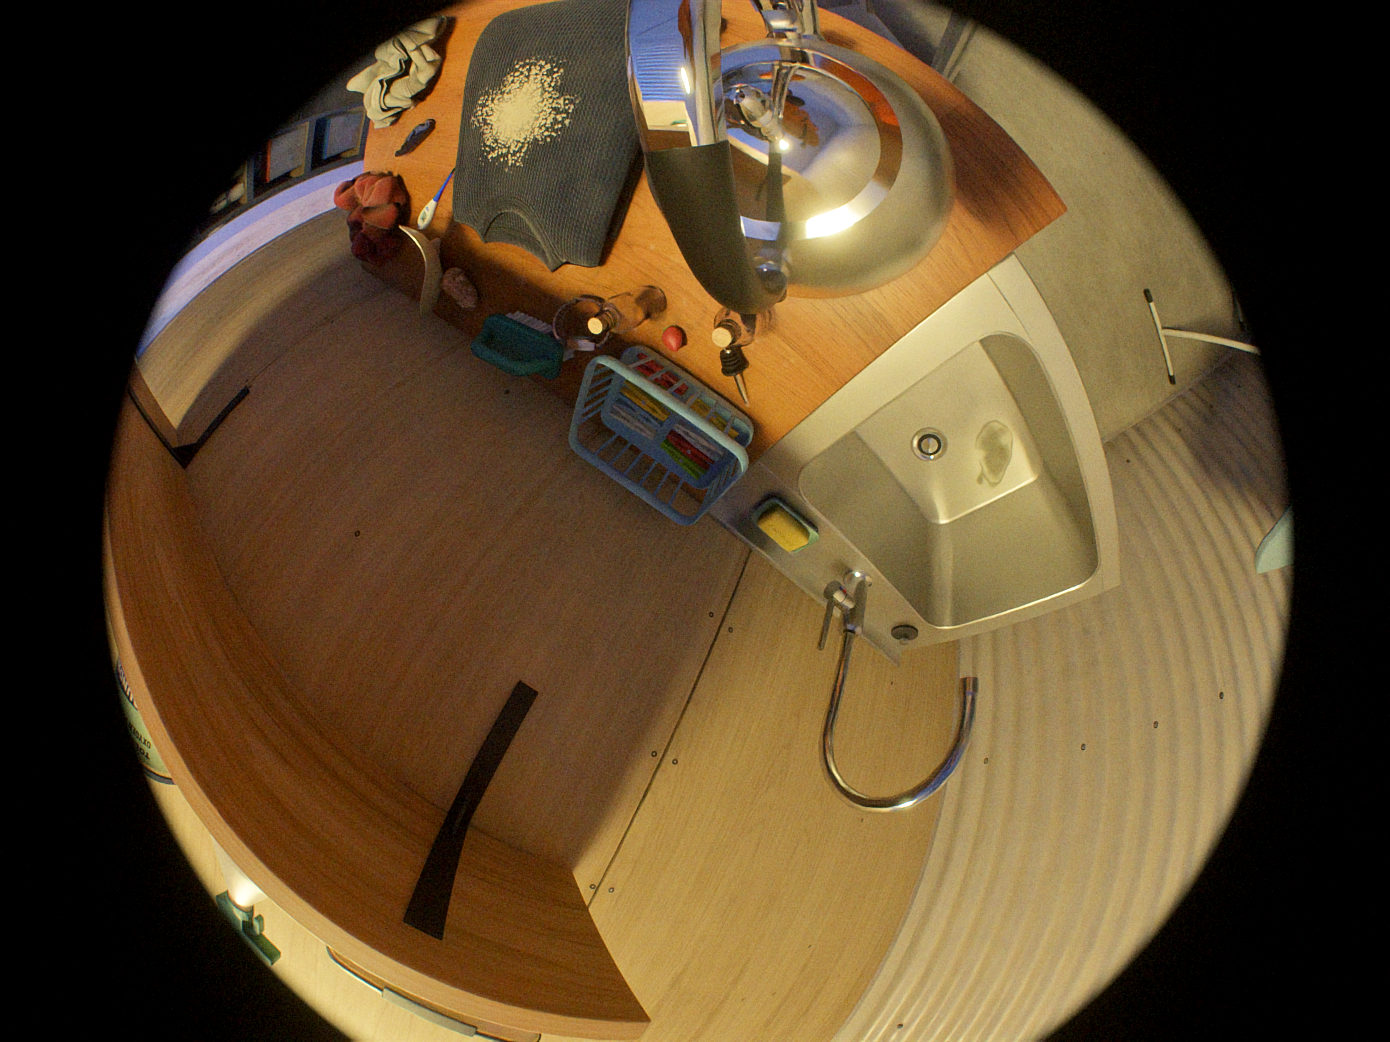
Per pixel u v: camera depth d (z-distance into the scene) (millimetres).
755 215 110
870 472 605
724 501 538
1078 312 398
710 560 501
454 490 343
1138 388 365
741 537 534
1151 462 374
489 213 213
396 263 296
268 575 171
